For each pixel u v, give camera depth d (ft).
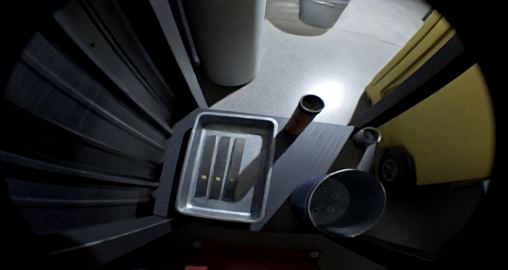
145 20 0.645
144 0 0.525
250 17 1.592
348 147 1.459
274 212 1.307
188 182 1.341
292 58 3.080
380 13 3.867
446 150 1.356
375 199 0.996
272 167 1.412
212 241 2.184
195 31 1.810
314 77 2.953
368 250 0.921
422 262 0.475
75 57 0.810
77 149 1.027
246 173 1.386
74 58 0.812
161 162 2.400
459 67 0.547
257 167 1.399
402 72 1.904
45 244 0.307
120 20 1.041
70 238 0.434
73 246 0.387
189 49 2.461
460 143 1.175
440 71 0.638
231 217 1.213
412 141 1.910
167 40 0.797
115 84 1.212
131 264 1.621
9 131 0.506
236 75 2.559
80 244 0.424
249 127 1.495
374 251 0.860
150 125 2.002
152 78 1.810
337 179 1.347
